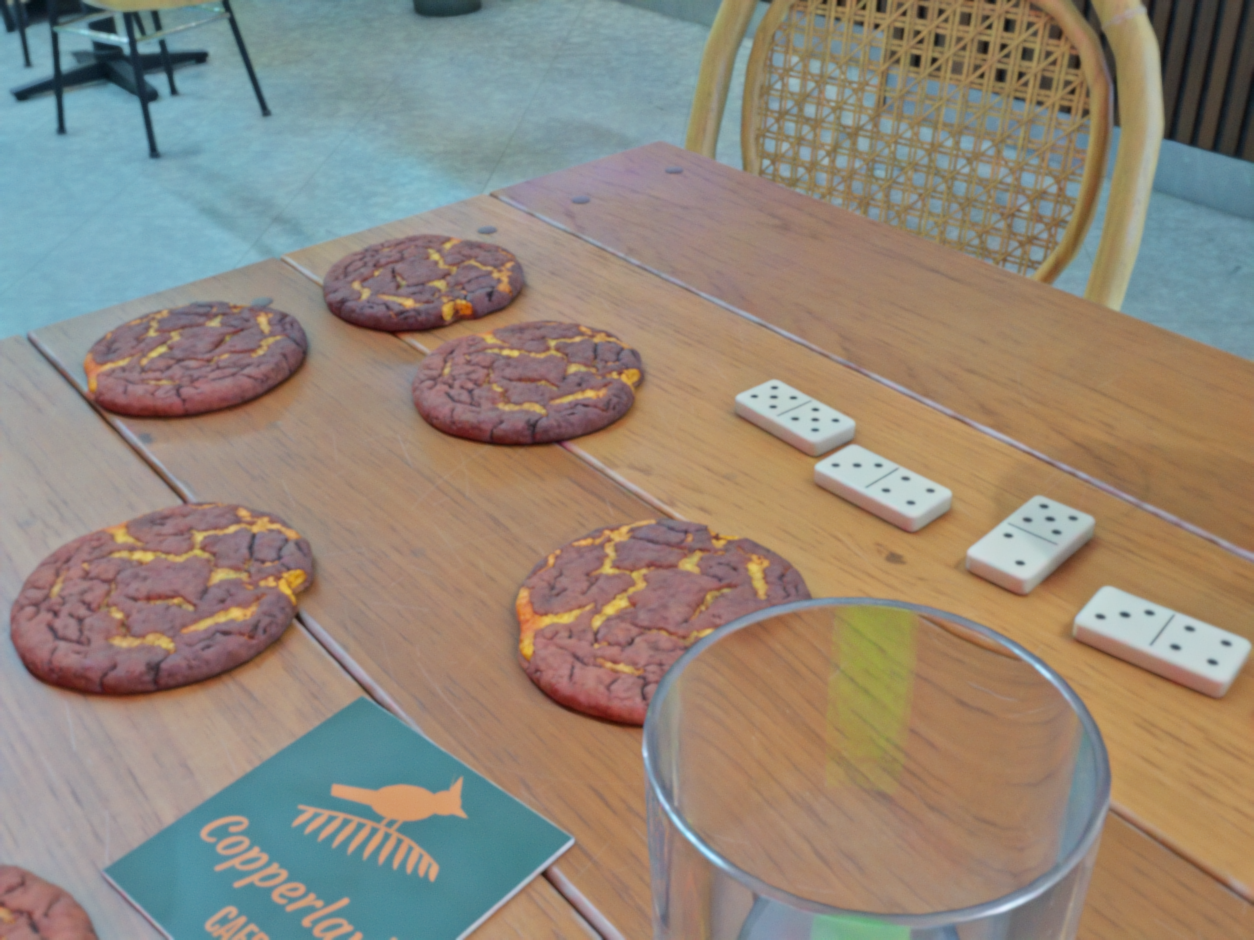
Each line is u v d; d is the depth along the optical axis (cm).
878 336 61.0
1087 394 55.9
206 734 40.5
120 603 44.4
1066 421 54.2
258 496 51.5
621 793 37.9
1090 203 93.7
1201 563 46.0
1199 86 257.8
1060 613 44.0
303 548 47.1
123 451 54.6
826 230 71.5
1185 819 36.5
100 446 55.0
